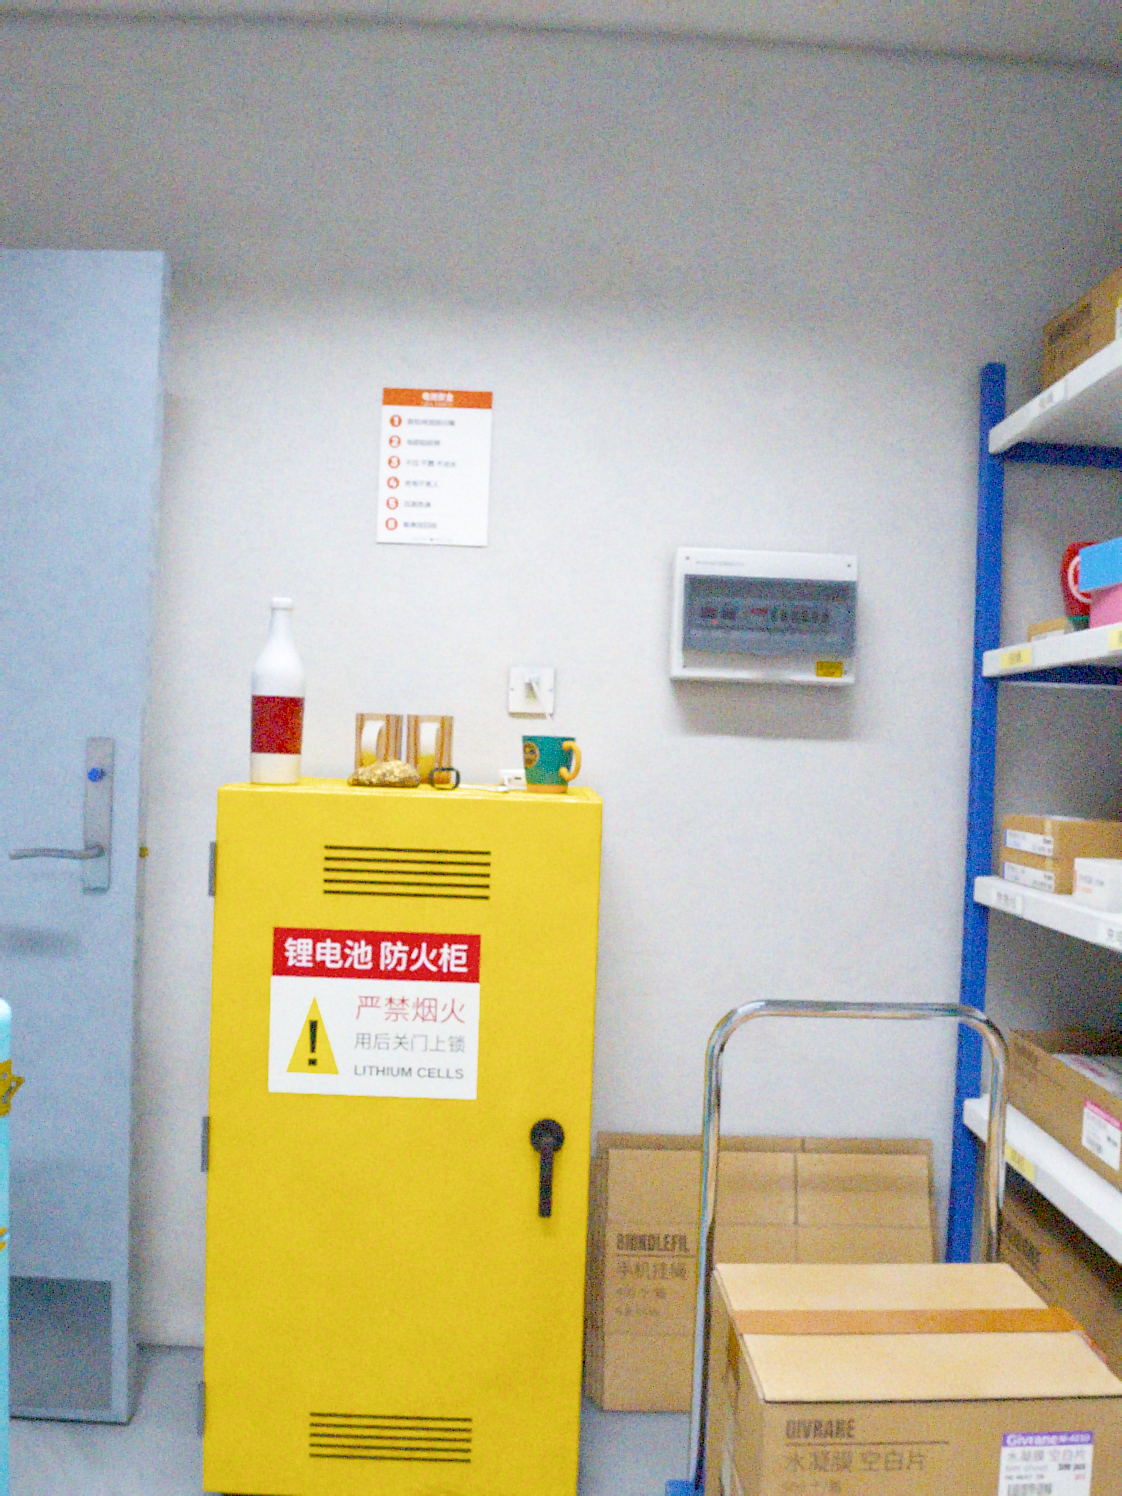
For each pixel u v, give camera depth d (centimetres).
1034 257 182.2
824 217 181.3
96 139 178.6
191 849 179.2
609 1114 180.9
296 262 179.4
